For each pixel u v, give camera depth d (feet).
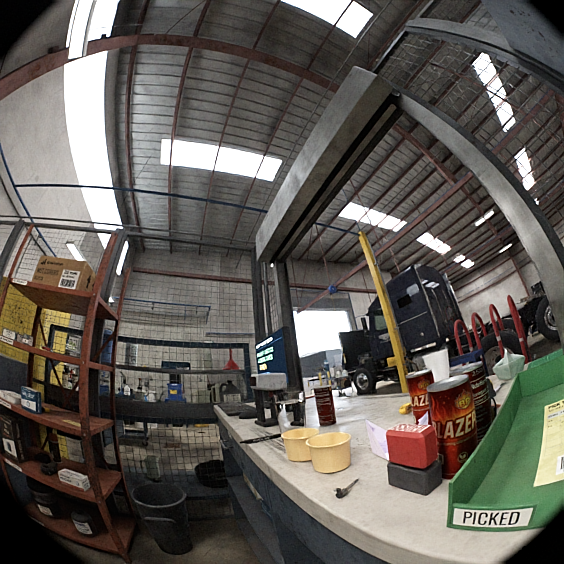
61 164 6.973
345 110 1.962
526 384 0.575
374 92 1.646
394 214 34.941
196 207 25.017
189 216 26.152
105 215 15.664
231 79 12.481
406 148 21.890
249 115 16.087
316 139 2.553
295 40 10.124
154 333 15.668
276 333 3.667
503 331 6.242
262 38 9.627
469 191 30.175
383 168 24.829
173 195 7.385
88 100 6.589
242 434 1.571
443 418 0.483
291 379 3.041
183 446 7.758
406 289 18.474
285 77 13.275
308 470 0.773
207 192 23.359
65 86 3.771
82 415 1.575
